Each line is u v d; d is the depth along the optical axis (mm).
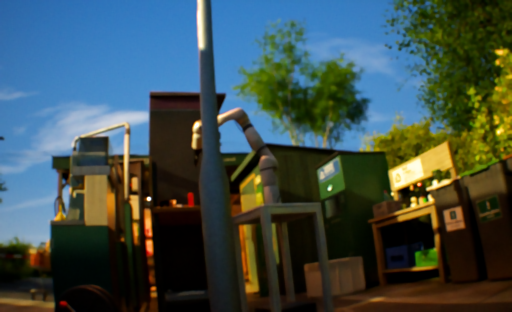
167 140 2940
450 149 3515
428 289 2911
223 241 1618
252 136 2249
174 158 2911
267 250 1766
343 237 4494
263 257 5271
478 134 3804
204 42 1958
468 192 2731
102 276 2158
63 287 2045
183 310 2551
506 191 2241
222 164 1766
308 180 5322
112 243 2435
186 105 3080
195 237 2762
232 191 8213
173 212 2106
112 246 2419
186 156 2945
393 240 4446
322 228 1969
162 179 2829
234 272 1605
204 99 1854
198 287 2643
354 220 4370
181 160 2923
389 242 4420
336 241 4674
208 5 2054
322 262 1906
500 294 1819
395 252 3939
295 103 15626
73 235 2181
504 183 2256
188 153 2958
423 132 5120
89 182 2327
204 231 1656
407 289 3241
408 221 5050
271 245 1781
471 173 2524
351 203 4431
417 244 3819
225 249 1609
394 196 4503
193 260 2700
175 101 3062
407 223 4924
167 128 2971
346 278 3842
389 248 4040
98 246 2214
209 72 1902
